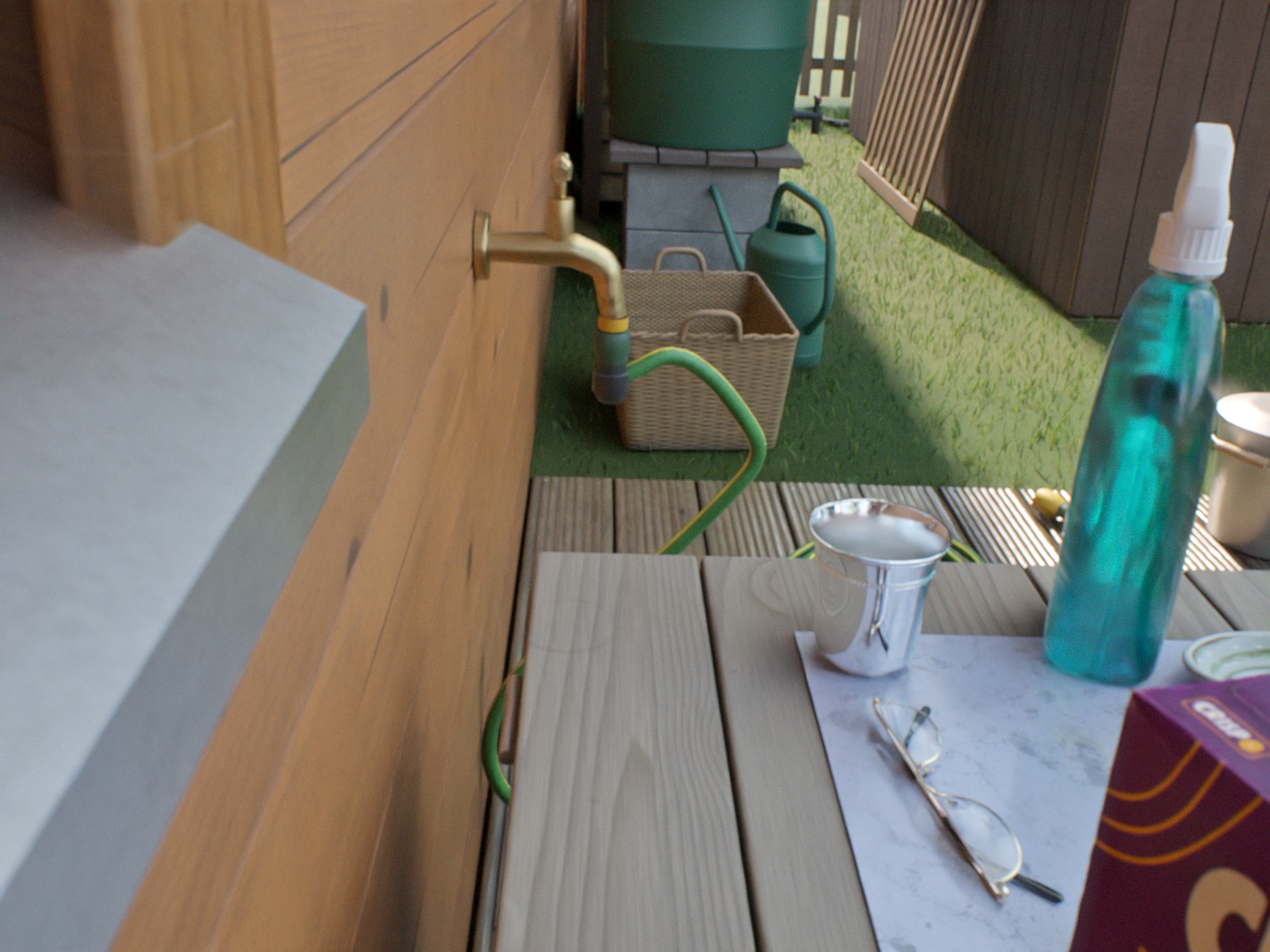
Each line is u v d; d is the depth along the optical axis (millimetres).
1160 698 274
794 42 3194
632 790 573
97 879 130
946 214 4594
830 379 2809
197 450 187
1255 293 3350
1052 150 3517
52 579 146
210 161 274
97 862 130
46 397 178
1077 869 534
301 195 444
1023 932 499
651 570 770
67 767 123
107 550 156
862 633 646
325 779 516
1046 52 3588
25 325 192
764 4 3079
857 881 524
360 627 587
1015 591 766
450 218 905
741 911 505
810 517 662
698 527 1251
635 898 509
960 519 2169
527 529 2060
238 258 260
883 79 5628
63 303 205
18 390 176
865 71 6011
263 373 220
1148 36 3073
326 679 512
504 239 1089
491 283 1288
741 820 561
